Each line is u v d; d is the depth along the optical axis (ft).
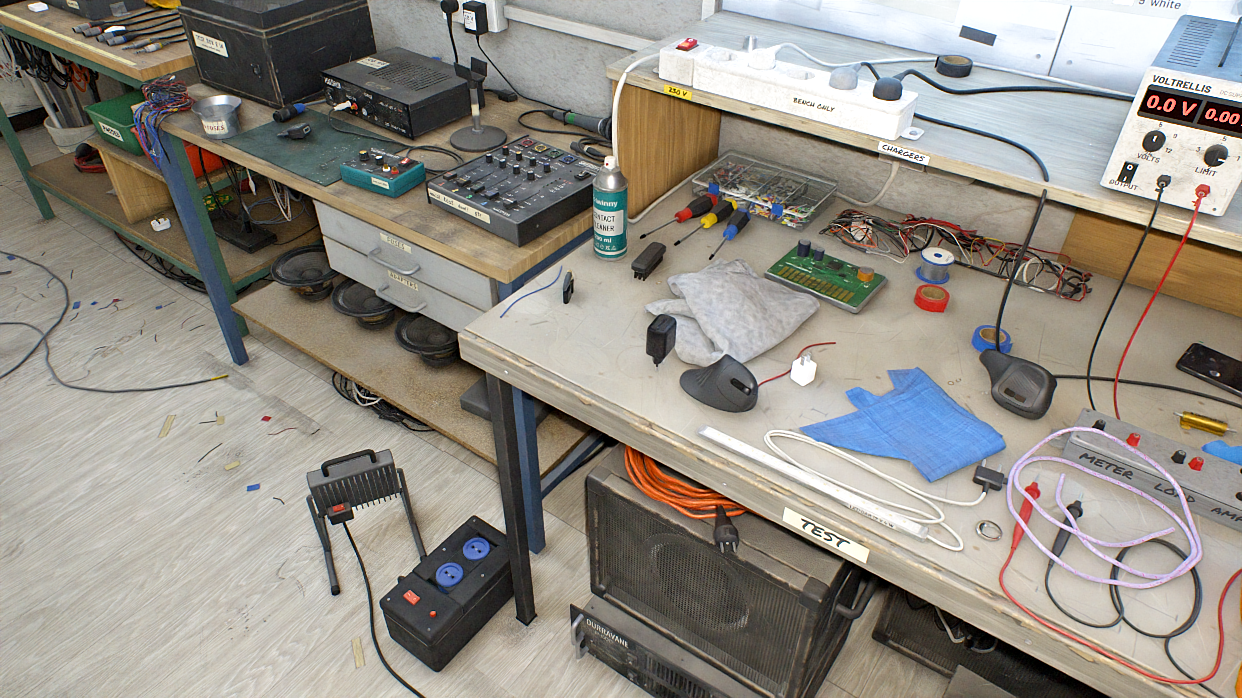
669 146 5.103
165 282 9.124
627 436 3.737
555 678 5.489
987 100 4.017
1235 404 3.736
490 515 6.568
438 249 4.890
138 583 6.062
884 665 5.568
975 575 3.029
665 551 4.771
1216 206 3.086
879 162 5.058
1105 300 4.395
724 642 4.832
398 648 5.657
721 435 3.545
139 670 5.526
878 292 4.448
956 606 3.051
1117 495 3.332
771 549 4.194
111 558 6.235
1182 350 4.064
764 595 4.229
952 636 5.069
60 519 6.525
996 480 3.337
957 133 3.718
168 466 6.972
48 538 6.379
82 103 11.844
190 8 6.307
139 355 8.127
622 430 3.736
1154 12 3.839
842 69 3.731
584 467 6.975
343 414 7.476
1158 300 4.396
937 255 4.518
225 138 5.937
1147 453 3.333
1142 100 3.053
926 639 5.512
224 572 6.139
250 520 6.522
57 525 6.478
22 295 8.922
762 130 5.431
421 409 6.577
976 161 3.498
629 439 3.740
